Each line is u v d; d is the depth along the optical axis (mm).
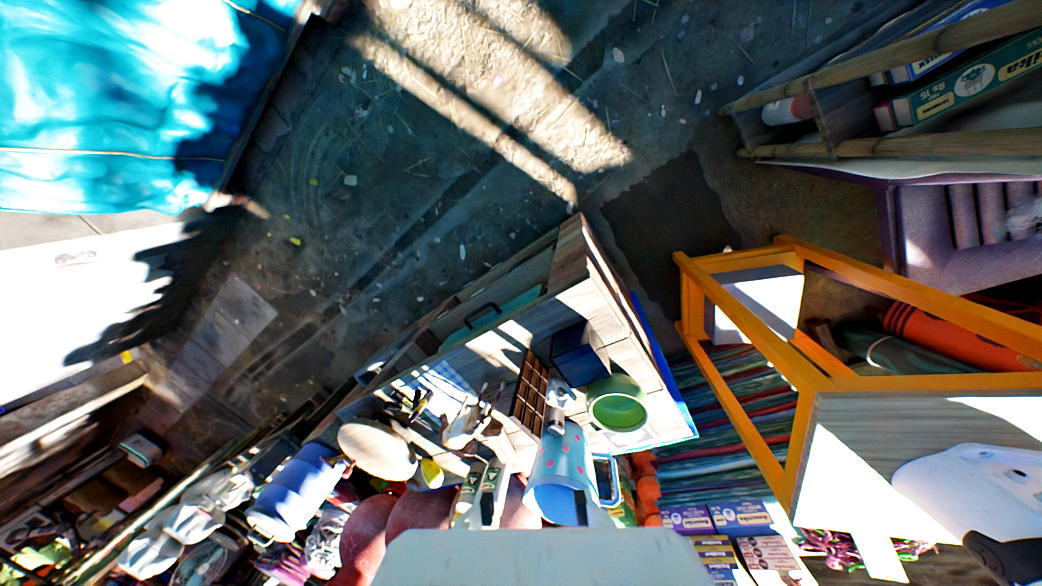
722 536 773
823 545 746
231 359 2423
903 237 635
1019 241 590
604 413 559
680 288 1103
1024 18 295
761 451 694
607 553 160
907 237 631
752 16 814
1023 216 571
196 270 1877
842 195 943
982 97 536
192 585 1802
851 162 602
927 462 441
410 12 1009
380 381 917
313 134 1311
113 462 3535
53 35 671
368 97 1176
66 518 3240
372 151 1277
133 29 722
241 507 1859
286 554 1581
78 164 937
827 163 644
